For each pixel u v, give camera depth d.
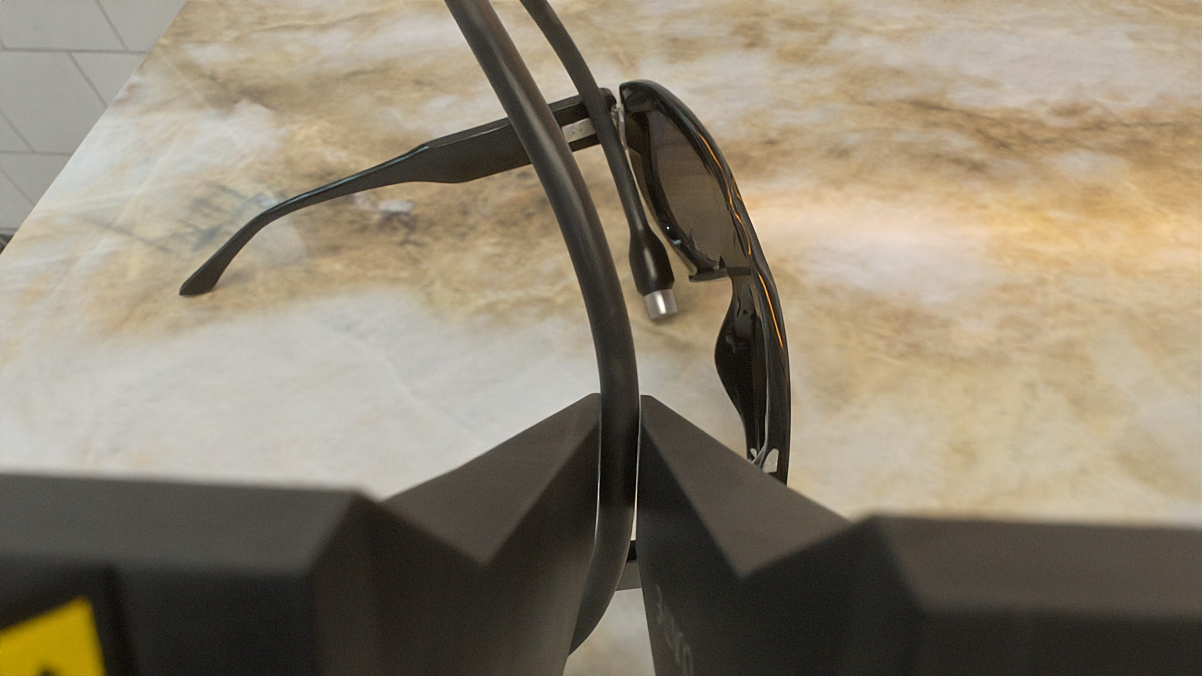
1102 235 0.205
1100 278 0.197
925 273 0.201
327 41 0.275
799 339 0.191
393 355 0.194
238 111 0.254
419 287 0.206
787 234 0.211
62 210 0.231
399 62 0.265
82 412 0.188
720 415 0.179
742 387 0.167
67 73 0.861
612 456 0.099
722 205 0.156
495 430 0.180
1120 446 0.170
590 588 0.112
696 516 0.064
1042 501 0.163
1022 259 0.202
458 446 0.178
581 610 0.115
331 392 0.188
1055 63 0.248
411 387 0.188
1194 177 0.216
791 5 0.274
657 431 0.088
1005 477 0.167
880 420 0.177
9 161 0.999
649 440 0.087
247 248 0.218
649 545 0.088
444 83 0.257
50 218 0.229
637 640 0.151
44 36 0.821
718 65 0.256
